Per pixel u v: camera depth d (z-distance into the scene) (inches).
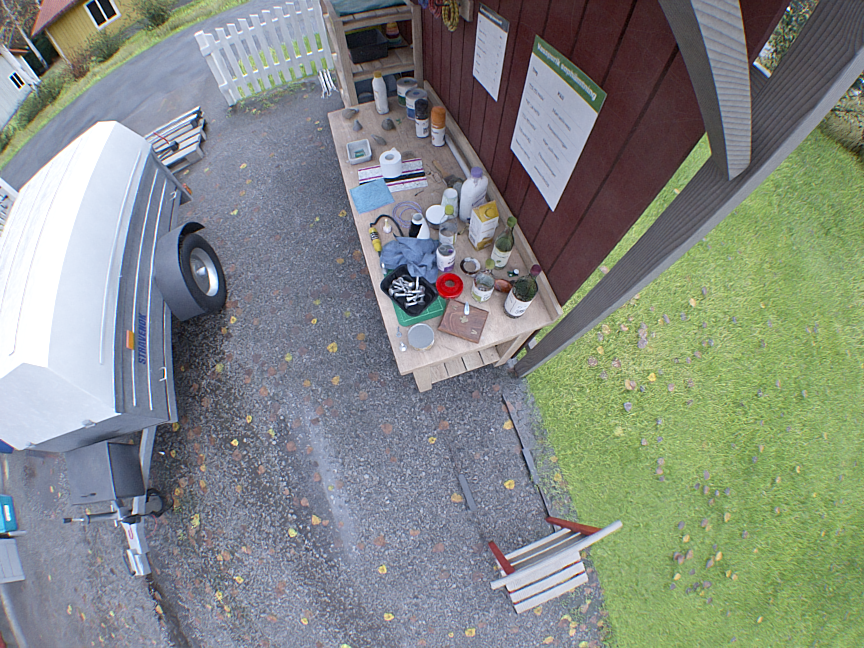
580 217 31.61
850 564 37.25
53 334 27.92
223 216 89.52
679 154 16.97
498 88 35.82
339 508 63.53
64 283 31.32
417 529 62.37
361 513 63.32
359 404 71.37
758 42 7.70
